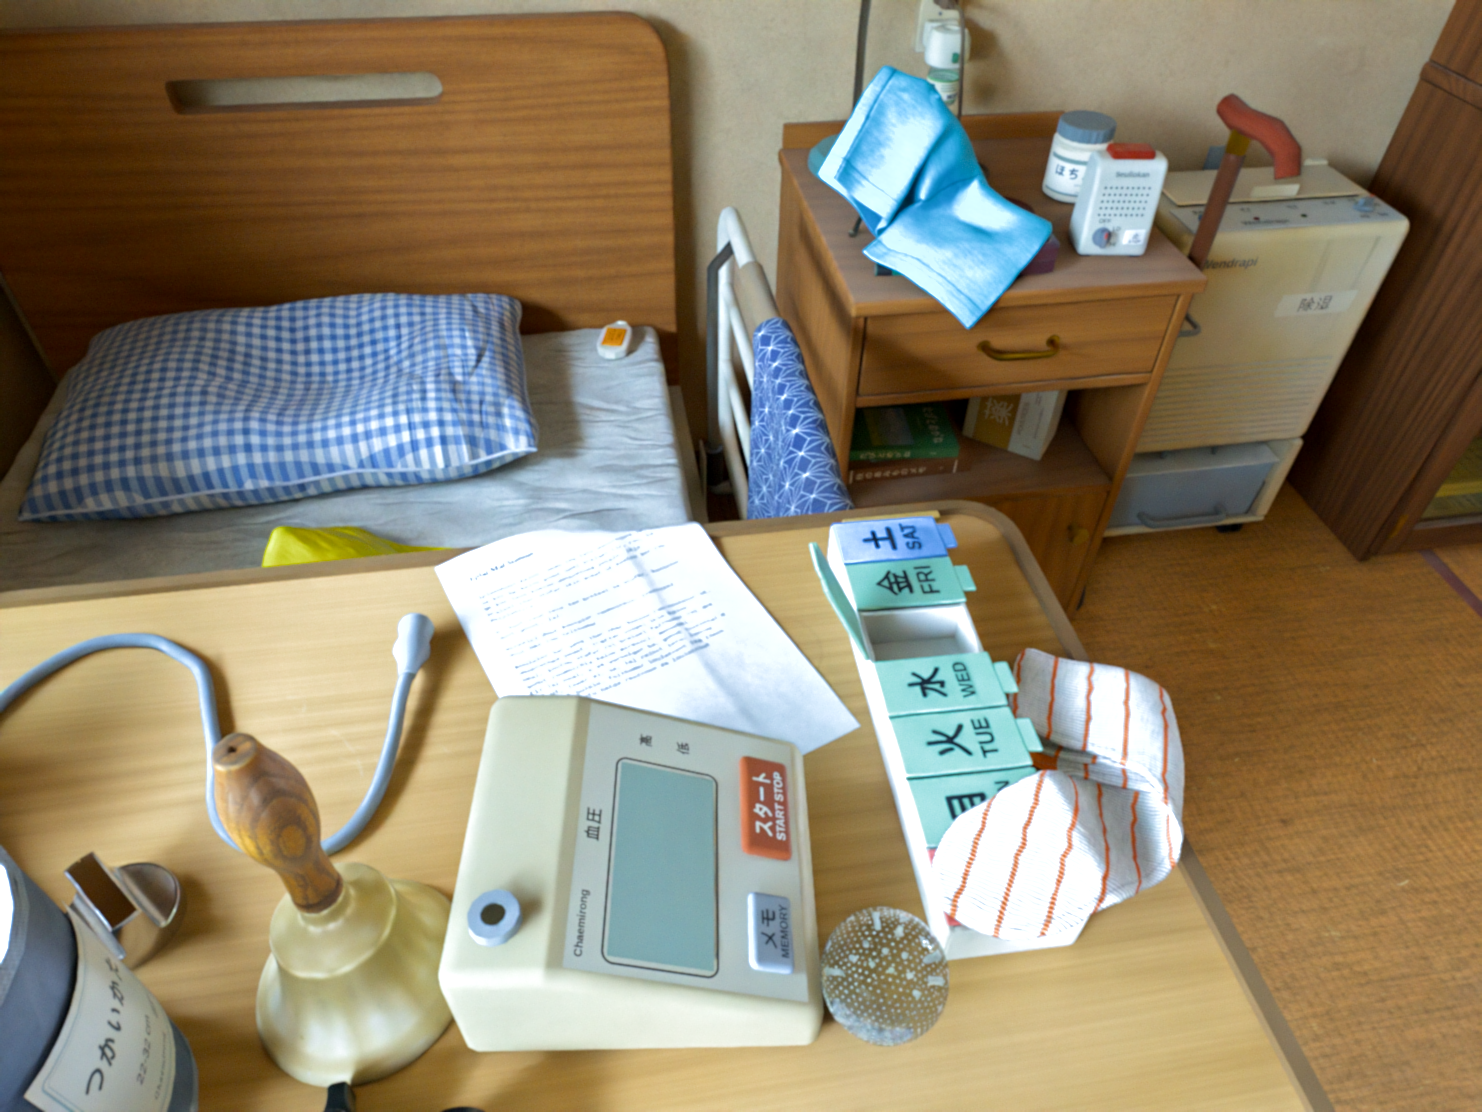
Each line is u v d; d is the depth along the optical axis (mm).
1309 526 1751
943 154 1108
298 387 1196
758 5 1279
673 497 1174
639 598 548
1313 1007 1142
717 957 357
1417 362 1520
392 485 1160
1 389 1341
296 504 1152
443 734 481
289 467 1097
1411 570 1674
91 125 1184
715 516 1741
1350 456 1676
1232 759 1391
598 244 1394
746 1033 362
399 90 1278
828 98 1375
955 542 544
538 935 339
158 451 1070
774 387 904
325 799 453
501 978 330
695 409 1703
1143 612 1593
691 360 1633
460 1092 365
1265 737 1419
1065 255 1153
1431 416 1505
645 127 1293
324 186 1278
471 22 1177
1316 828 1313
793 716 491
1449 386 1468
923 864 416
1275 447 1606
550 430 1267
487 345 1238
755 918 371
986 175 1301
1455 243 1433
